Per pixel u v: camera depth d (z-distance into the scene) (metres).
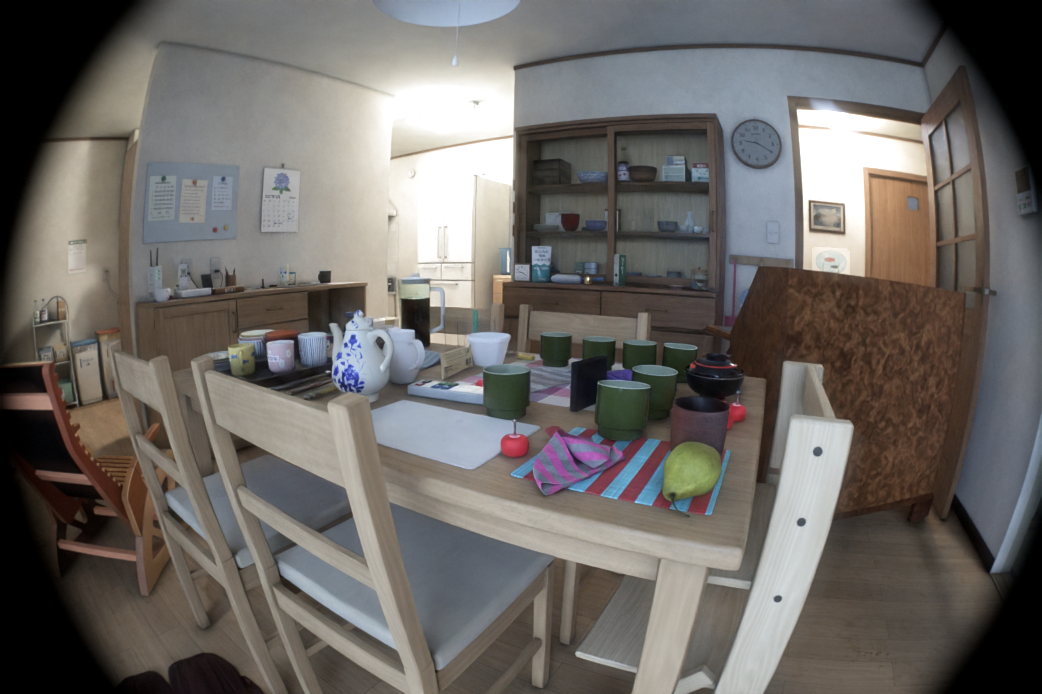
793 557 0.575
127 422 0.859
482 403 0.917
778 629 0.594
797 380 0.923
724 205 2.613
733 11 1.991
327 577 0.773
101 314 3.223
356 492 0.478
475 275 4.954
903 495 1.509
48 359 2.475
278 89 2.661
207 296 2.146
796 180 2.438
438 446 0.696
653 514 0.503
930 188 1.958
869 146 3.443
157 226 2.098
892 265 3.599
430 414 0.847
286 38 2.244
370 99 3.462
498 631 0.780
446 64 3.076
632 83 2.799
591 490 0.564
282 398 0.528
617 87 2.852
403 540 0.934
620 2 2.107
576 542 0.569
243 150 2.550
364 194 3.622
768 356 1.476
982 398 1.456
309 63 2.715
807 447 0.553
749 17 2.016
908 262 3.502
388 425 0.779
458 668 0.670
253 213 2.734
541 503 0.535
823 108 2.272
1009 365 1.202
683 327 2.482
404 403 0.910
